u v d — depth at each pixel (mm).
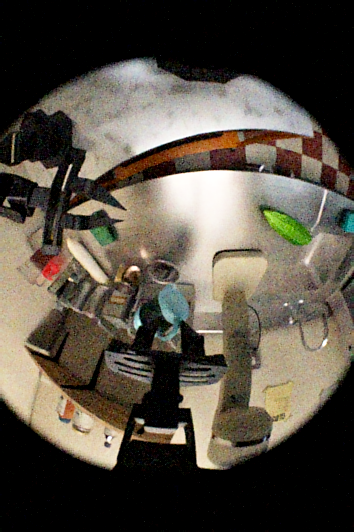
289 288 421
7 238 371
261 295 455
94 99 101
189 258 395
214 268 351
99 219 155
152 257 423
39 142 121
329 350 209
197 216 292
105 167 260
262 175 179
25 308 484
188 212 290
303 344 290
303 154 390
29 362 386
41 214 596
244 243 312
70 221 130
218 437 75
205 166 821
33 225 549
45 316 628
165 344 578
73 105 98
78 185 117
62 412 191
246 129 139
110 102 118
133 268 444
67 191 114
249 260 302
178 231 334
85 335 676
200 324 585
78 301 574
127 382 450
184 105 127
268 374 326
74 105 99
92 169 264
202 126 160
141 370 119
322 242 321
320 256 345
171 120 160
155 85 87
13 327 365
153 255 415
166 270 438
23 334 422
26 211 98
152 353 128
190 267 422
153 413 61
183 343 183
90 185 120
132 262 460
